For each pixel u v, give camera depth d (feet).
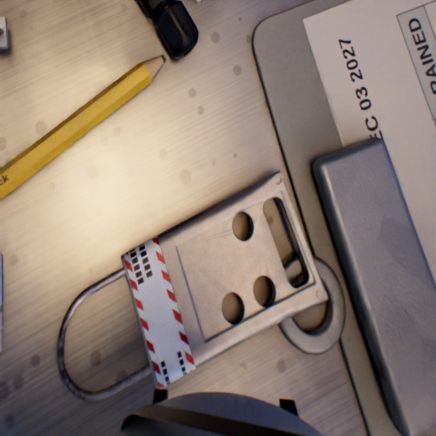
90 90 0.900
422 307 0.819
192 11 0.936
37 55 0.904
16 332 0.828
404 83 0.917
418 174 0.892
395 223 0.837
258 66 0.915
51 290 0.841
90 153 0.881
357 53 0.922
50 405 0.814
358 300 0.824
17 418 0.809
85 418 0.814
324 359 0.850
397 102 0.911
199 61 0.920
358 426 0.838
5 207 0.858
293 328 0.833
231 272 0.822
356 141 0.895
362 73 0.916
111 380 0.825
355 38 0.926
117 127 0.891
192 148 0.893
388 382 0.803
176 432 0.371
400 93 0.914
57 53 0.907
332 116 0.904
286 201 0.840
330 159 0.851
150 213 0.870
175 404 0.404
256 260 0.825
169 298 0.815
